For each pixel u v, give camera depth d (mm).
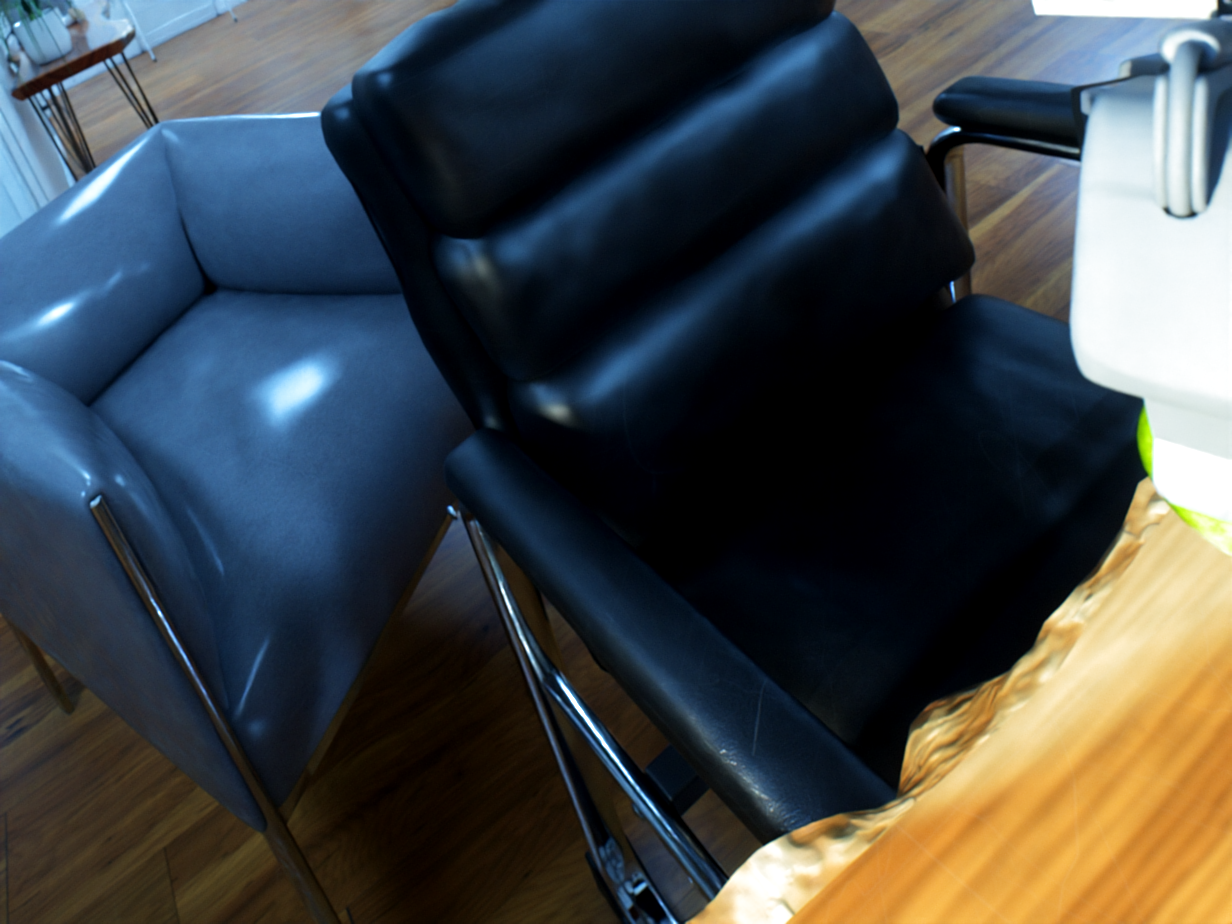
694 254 691
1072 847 268
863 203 732
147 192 1438
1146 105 199
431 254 687
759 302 693
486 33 662
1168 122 185
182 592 747
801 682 553
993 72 1867
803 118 727
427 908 911
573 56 665
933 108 789
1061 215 1429
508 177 643
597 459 637
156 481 1022
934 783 295
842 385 781
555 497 545
